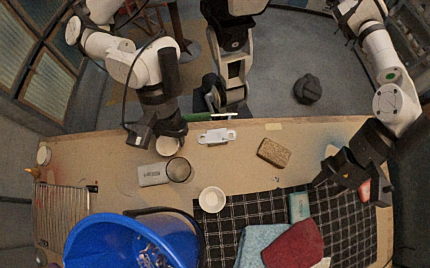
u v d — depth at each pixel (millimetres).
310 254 347
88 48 301
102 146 534
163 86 324
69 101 1134
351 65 1821
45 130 988
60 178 493
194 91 1440
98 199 477
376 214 447
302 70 1741
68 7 908
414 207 358
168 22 2013
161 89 317
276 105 1592
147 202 480
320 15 2173
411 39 910
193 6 2142
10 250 458
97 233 272
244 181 502
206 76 1274
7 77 492
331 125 559
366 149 236
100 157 522
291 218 441
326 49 1887
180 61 1756
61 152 525
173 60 266
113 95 1641
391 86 172
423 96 1765
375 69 228
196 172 510
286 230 412
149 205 478
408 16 902
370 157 234
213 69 1722
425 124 133
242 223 459
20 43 534
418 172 363
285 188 489
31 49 641
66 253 198
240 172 510
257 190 493
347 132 551
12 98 550
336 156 316
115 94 1644
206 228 456
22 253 517
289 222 448
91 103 1463
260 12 435
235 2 361
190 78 1686
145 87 311
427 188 309
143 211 256
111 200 478
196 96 1424
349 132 551
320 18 2150
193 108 1389
